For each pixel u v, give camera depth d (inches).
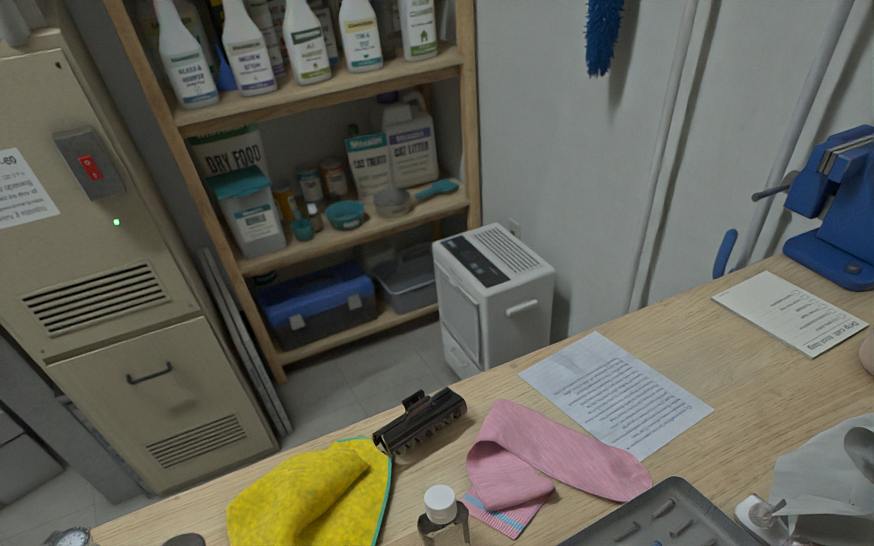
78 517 64.17
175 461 62.10
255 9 52.93
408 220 69.30
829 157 24.90
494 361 63.49
